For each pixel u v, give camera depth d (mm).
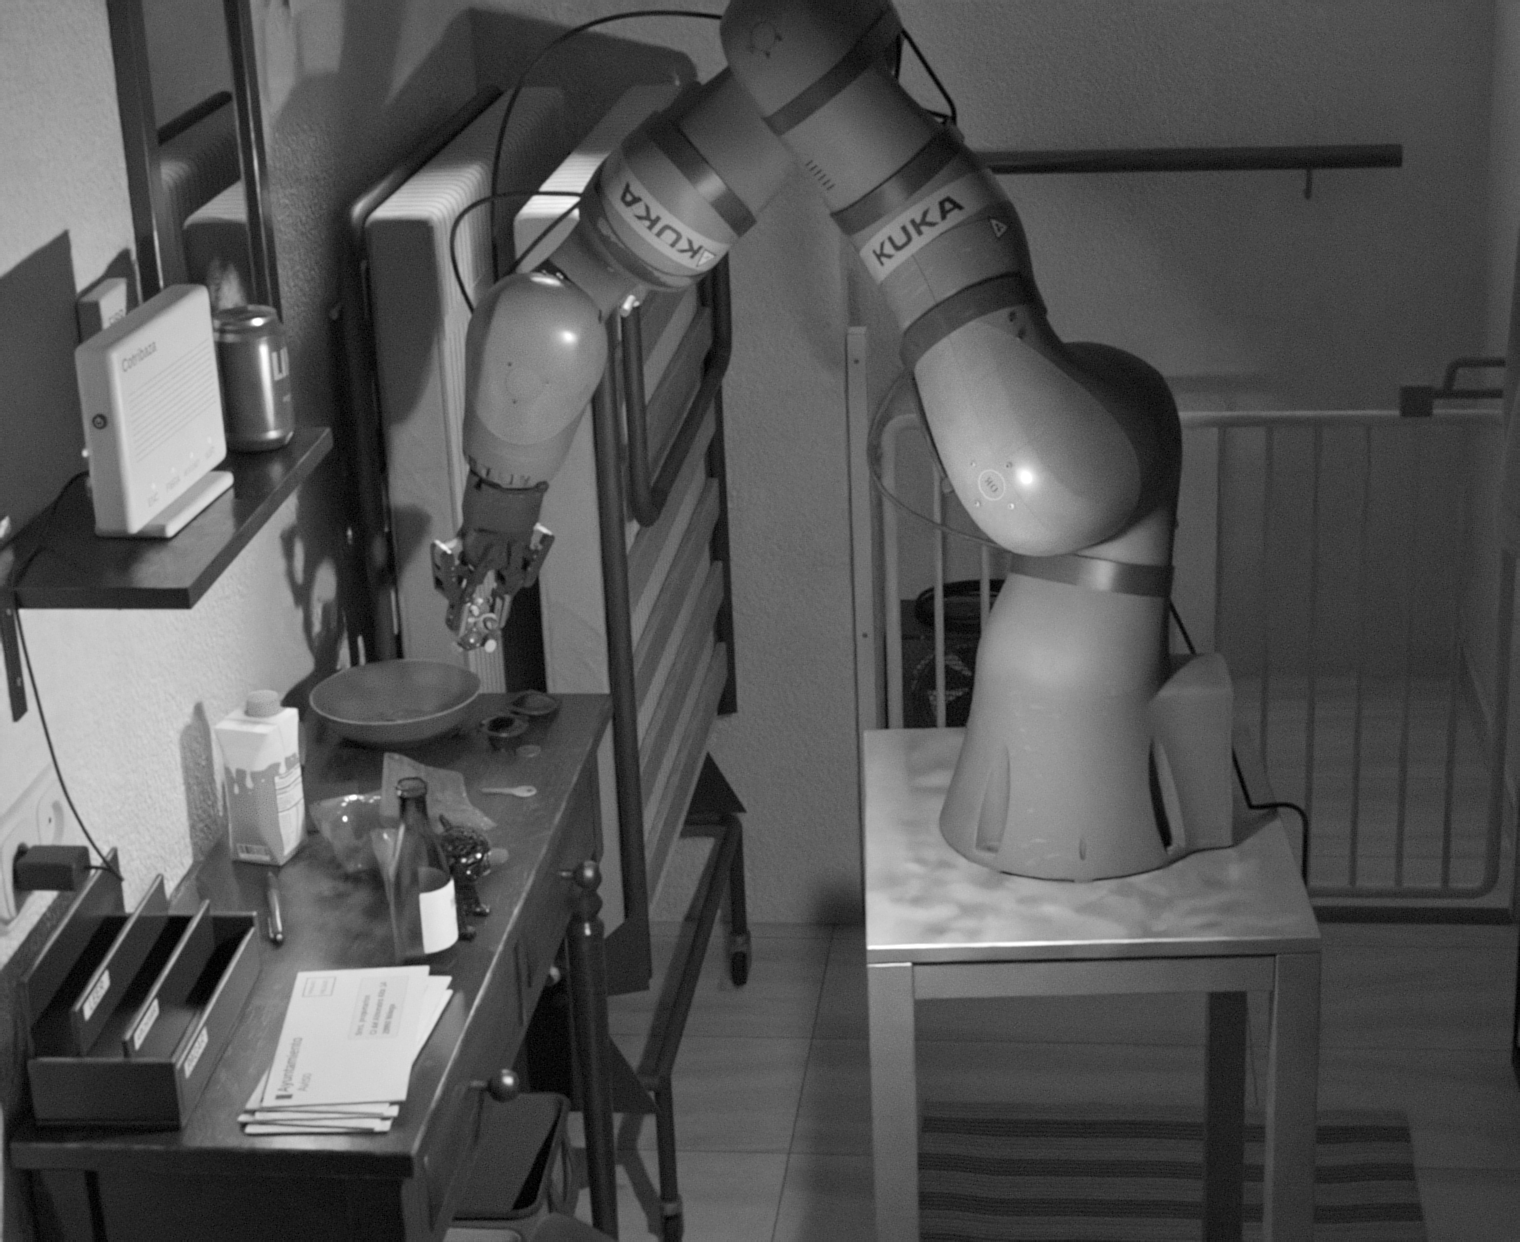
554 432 2607
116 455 2135
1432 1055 3775
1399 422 3898
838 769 4129
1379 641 5021
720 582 3868
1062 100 4754
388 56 3371
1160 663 2455
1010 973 2351
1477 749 4721
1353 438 4898
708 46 3786
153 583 2091
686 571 3553
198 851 2663
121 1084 2154
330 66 3118
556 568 3081
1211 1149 2889
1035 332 2354
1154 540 2450
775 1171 3570
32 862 2179
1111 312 4870
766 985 4040
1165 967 2345
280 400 2388
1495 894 4215
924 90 4774
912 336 2400
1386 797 4556
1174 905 2393
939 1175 3525
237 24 2730
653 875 3294
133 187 2469
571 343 2548
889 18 2429
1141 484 2369
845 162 2383
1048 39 4722
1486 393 3874
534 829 2659
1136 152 4699
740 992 4023
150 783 2529
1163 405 2398
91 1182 2193
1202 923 2359
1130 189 4793
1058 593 2453
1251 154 4673
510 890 2538
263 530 2869
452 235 2596
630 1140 3655
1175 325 4865
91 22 2383
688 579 3570
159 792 2553
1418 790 4576
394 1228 2165
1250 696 4979
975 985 2356
